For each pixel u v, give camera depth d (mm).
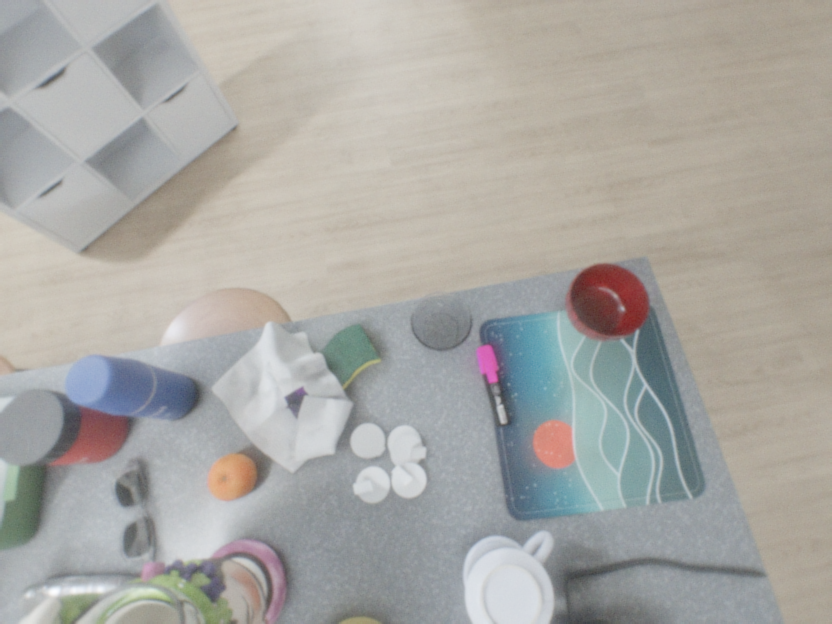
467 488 595
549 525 576
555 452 605
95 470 618
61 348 1649
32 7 1368
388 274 1703
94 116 1470
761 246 1689
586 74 1999
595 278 651
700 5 2125
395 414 631
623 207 1765
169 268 1745
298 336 671
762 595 540
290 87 2033
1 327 1686
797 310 1600
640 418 616
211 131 1868
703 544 562
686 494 581
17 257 1787
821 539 1352
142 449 626
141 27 1650
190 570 408
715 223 1728
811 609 1291
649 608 541
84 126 1466
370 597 556
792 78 1958
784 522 1372
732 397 1506
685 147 1851
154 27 1666
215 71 2084
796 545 1349
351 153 1897
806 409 1483
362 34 2129
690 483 586
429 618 546
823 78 1953
